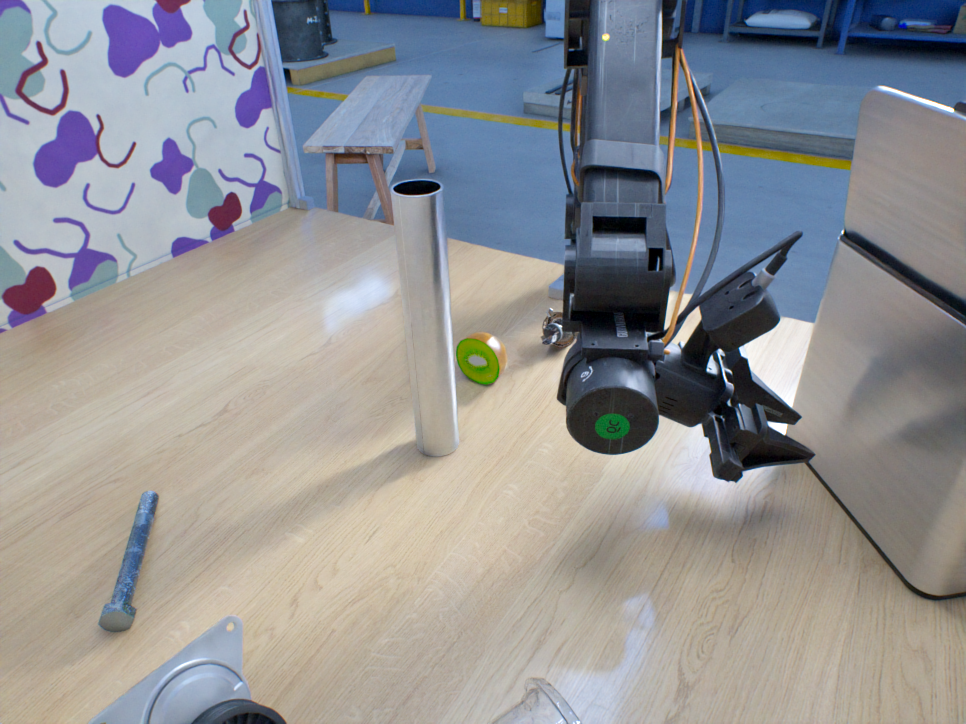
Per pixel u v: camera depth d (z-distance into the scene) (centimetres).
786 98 429.5
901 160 47.0
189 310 89.7
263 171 113.3
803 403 62.0
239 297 92.5
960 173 42.2
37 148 83.7
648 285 47.5
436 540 56.2
